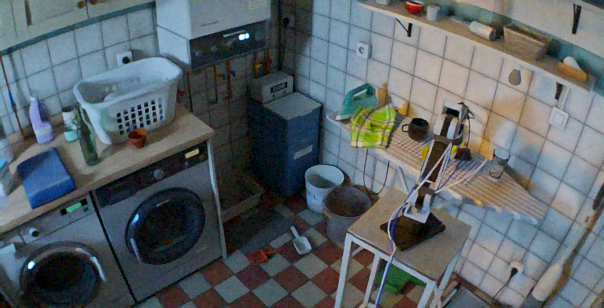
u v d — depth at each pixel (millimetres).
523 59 1301
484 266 2055
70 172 1518
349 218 2297
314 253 2396
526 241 1786
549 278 1583
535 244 1746
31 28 1292
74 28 1703
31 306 1465
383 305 2078
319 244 2457
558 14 1288
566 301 1664
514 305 1957
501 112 1680
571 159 1466
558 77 1196
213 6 1783
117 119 1694
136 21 1934
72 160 1588
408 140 1832
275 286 2183
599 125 1308
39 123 1622
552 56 1383
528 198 1499
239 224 2573
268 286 2181
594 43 1208
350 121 1964
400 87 2088
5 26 1200
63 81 1784
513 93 1596
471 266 2132
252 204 2693
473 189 1549
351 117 2001
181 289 2125
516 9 1429
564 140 1468
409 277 2175
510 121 1658
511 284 1937
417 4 1667
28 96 1669
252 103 2646
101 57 1885
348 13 2153
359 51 2154
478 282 2126
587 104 1327
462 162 1700
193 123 1855
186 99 2398
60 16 1364
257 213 2664
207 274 2229
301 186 2846
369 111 2006
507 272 1937
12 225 1260
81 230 1574
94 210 1581
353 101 2002
